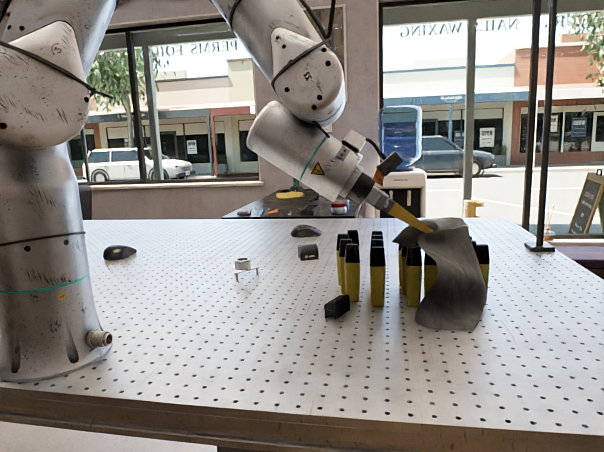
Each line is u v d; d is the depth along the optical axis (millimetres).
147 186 3310
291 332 704
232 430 507
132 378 573
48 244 571
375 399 506
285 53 600
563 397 492
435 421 461
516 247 1182
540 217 1133
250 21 614
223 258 1188
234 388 541
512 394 503
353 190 756
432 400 499
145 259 1210
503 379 536
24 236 555
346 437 481
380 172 757
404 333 679
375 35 2852
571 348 606
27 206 551
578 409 469
